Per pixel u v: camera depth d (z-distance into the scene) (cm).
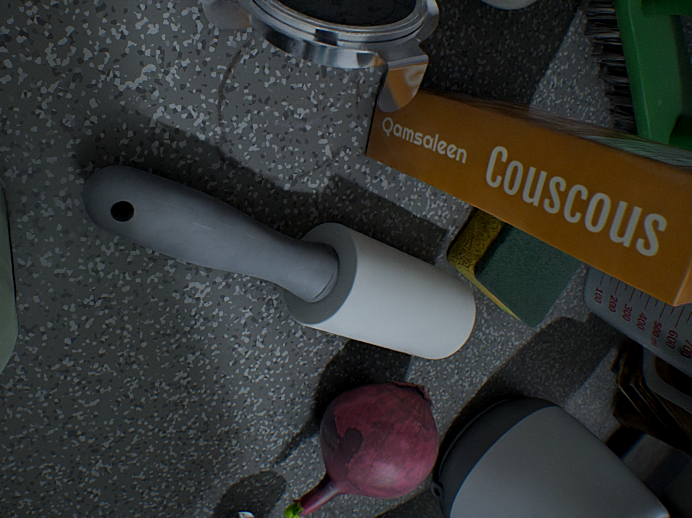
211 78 24.3
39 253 23.8
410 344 28.0
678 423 42.7
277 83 25.6
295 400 32.8
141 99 23.4
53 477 27.9
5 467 26.6
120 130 23.5
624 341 49.7
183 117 24.4
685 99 34.3
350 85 27.2
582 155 17.4
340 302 24.8
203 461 31.7
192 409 29.9
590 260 17.0
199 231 22.2
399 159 26.3
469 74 30.0
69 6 21.1
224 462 32.4
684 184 14.3
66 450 27.7
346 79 27.0
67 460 27.9
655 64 31.5
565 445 35.4
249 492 34.2
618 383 48.7
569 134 18.3
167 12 22.6
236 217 23.2
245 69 24.8
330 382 33.5
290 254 24.7
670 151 19.0
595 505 31.6
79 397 26.9
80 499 29.1
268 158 26.7
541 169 18.9
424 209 31.8
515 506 34.1
